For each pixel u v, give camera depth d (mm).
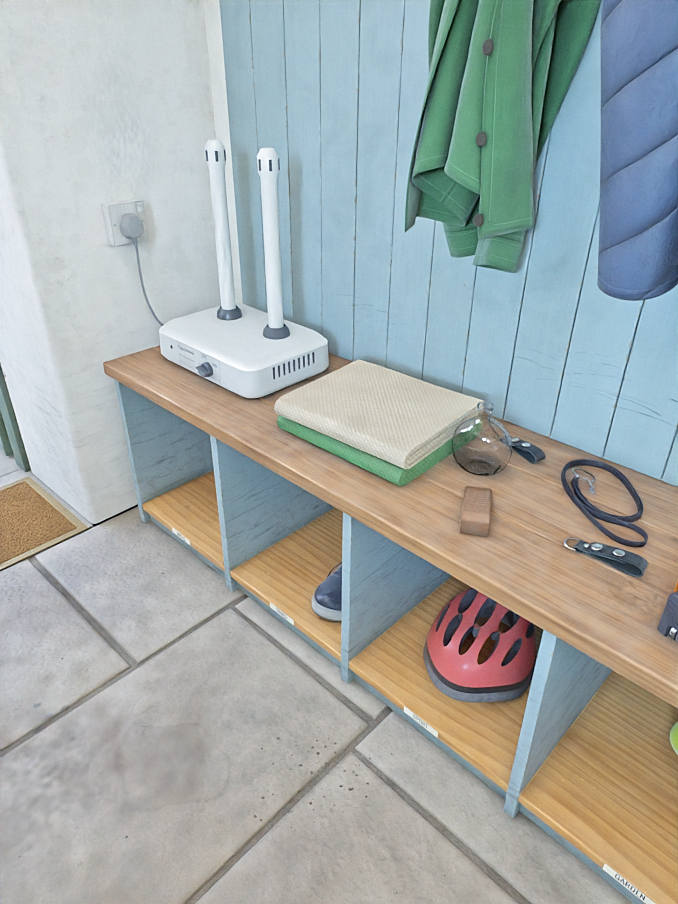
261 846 1038
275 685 1294
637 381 1059
